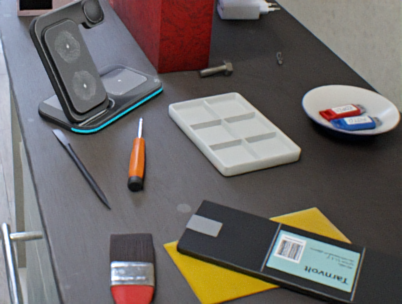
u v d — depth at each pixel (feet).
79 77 2.738
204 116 2.781
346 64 3.189
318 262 2.023
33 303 3.219
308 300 1.936
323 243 2.092
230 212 2.222
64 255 2.114
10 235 2.590
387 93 2.921
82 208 2.309
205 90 2.990
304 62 3.210
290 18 3.648
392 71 2.875
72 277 2.032
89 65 2.784
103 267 2.067
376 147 2.597
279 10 3.741
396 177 2.431
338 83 3.033
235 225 2.168
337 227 2.206
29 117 2.810
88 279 2.024
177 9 3.005
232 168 2.434
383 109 2.723
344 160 2.527
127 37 3.456
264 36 3.457
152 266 2.017
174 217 2.264
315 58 3.244
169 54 3.089
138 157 2.477
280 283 1.971
